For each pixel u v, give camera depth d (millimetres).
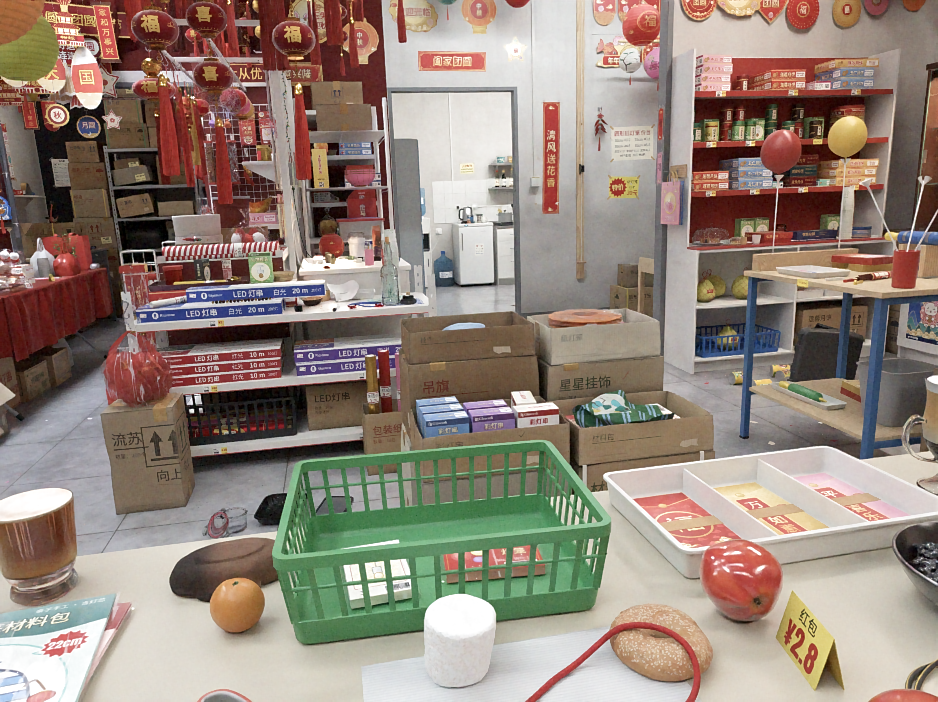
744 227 4583
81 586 760
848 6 4476
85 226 7407
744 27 4387
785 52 4476
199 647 647
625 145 6344
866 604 674
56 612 683
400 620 646
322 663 617
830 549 754
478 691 571
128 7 2650
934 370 2403
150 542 2446
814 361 3836
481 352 2107
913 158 4825
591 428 1900
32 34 2620
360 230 4924
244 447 3066
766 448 3105
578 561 655
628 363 2205
